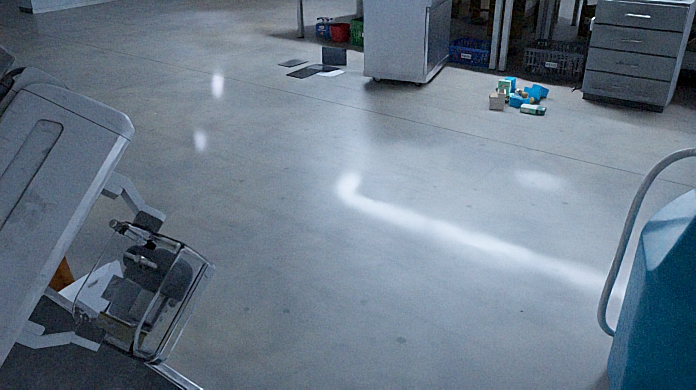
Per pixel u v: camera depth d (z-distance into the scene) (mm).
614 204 3022
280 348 2094
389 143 3777
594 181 3261
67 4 8282
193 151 3690
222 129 4027
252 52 5941
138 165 3509
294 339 2136
